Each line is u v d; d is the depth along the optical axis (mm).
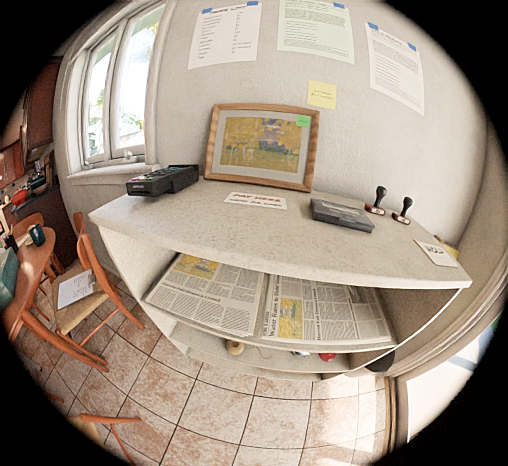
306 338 307
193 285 402
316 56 220
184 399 456
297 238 187
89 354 362
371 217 278
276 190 357
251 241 175
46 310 465
